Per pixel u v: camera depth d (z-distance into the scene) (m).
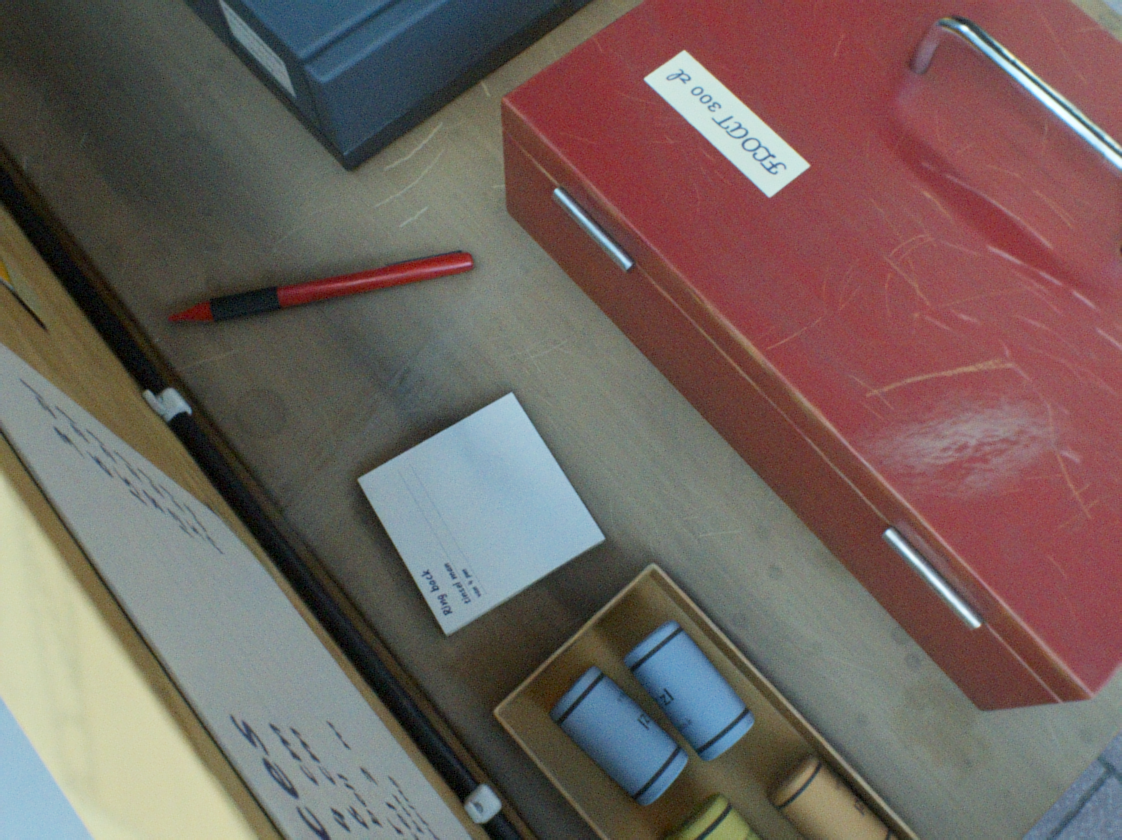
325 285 0.442
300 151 0.476
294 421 0.430
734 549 0.414
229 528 0.319
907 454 0.338
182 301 0.448
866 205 0.371
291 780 0.149
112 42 0.497
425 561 0.404
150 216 0.463
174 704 0.127
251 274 0.454
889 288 0.359
